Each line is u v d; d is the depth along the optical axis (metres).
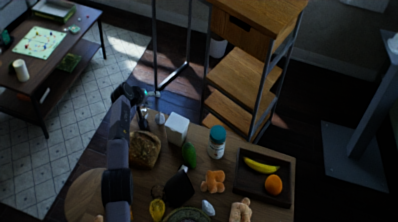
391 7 2.663
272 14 1.738
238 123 2.197
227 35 1.839
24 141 2.216
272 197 1.204
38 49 2.205
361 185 2.261
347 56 3.047
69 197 1.482
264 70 1.774
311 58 3.165
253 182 1.277
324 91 2.933
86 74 2.741
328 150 2.447
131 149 1.238
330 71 3.149
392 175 2.364
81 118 2.410
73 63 2.561
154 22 2.267
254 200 1.229
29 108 2.220
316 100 2.838
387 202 2.202
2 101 2.236
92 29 3.190
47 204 1.930
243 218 1.138
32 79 2.008
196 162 1.318
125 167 0.765
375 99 2.114
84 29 2.424
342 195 2.203
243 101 2.018
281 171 1.326
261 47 1.712
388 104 2.045
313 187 2.223
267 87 2.133
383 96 2.019
